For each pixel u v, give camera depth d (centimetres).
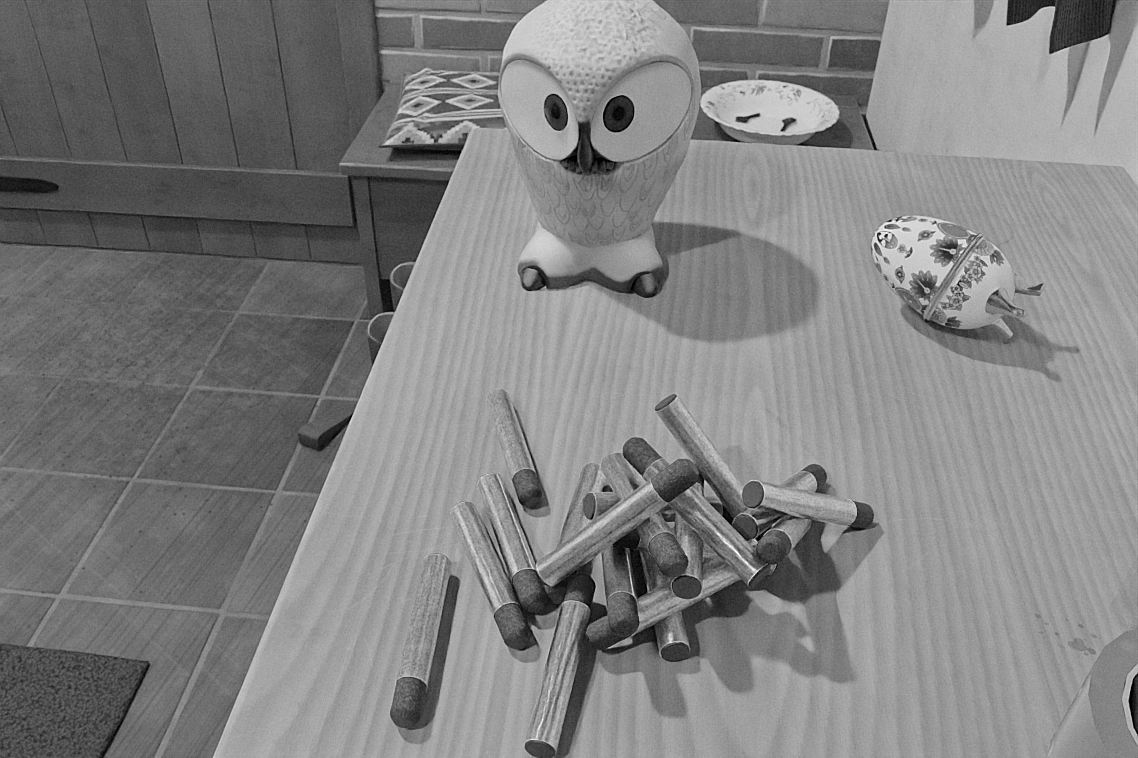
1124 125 83.7
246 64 193.4
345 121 198.8
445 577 45.0
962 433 54.9
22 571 149.3
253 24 188.4
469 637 43.6
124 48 193.8
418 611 43.1
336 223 211.6
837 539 48.5
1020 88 108.4
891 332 62.6
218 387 185.7
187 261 221.0
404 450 53.2
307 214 211.0
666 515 47.0
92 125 204.8
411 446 53.5
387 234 166.3
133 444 172.5
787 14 176.1
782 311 64.3
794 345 61.3
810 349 61.0
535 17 60.0
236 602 145.5
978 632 44.1
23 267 218.2
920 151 147.2
